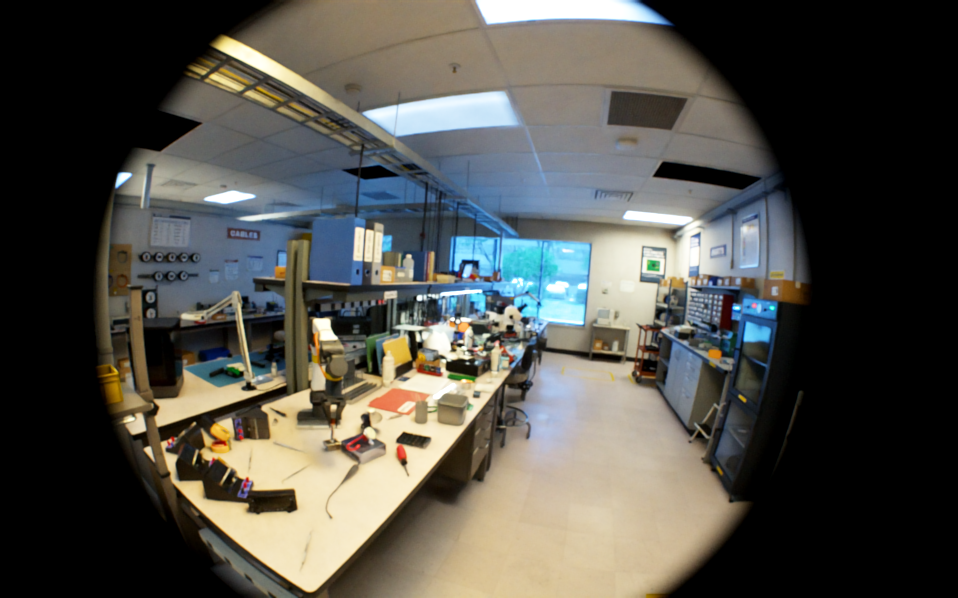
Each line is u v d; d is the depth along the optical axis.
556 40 1.291
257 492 0.725
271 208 6.521
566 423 3.278
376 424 1.375
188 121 2.005
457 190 3.233
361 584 1.214
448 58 1.568
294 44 1.335
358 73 1.723
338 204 6.176
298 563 0.573
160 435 1.029
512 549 1.538
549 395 4.131
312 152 3.188
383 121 2.469
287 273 1.632
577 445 2.791
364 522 0.764
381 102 2.137
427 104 2.161
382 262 2.439
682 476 2.121
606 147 2.577
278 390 1.653
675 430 2.987
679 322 5.124
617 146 2.439
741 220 2.840
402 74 1.754
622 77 1.493
